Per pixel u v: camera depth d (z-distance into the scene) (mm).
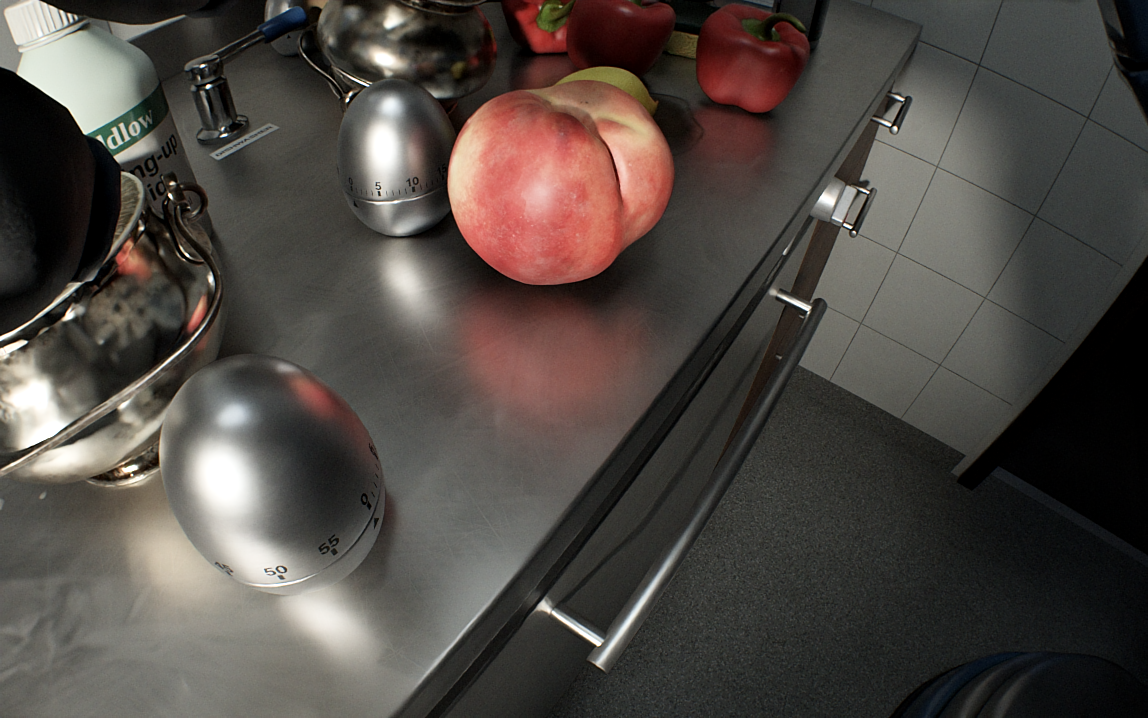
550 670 489
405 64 290
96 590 146
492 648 253
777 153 347
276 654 142
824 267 1106
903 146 865
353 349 222
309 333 227
